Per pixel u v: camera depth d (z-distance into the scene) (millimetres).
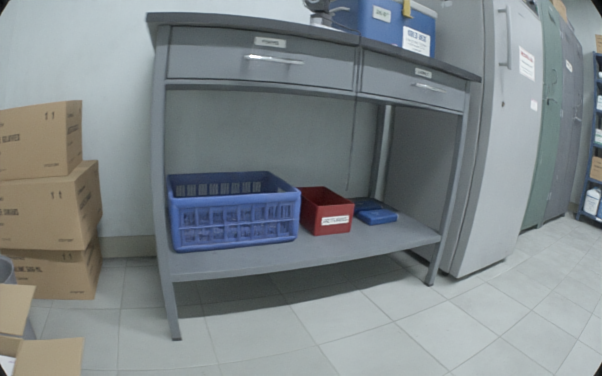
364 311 1047
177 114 1172
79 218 777
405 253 1523
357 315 1023
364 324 973
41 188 693
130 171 1152
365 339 897
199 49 623
